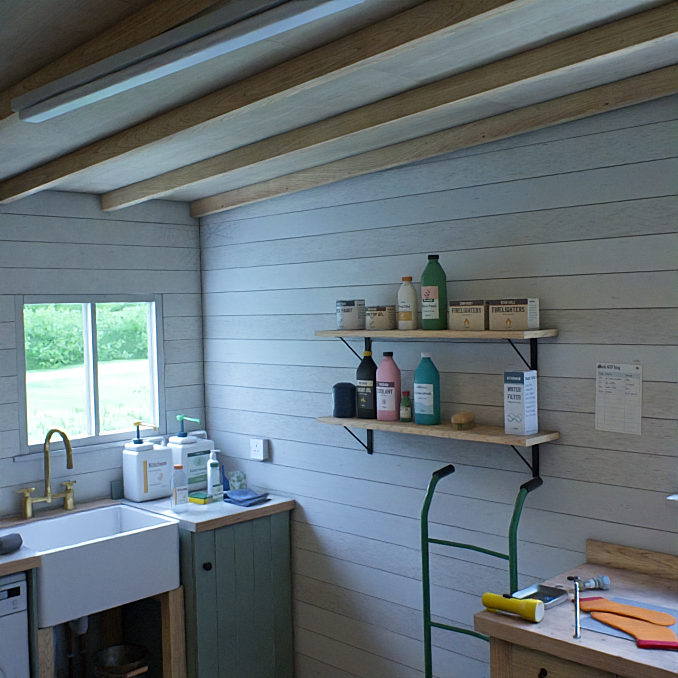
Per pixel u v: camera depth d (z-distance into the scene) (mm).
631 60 2304
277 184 3552
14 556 2800
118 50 1806
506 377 2693
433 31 1793
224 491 3819
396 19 1863
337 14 1842
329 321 3442
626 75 2440
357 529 3379
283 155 2845
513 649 2179
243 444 3867
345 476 3417
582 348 2654
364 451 3334
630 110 2512
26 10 1712
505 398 2699
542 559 2787
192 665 3321
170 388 3923
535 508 2799
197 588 3291
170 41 1649
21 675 2841
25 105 2097
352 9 1820
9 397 3381
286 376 3640
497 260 2862
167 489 3718
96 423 3659
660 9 1918
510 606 2194
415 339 3128
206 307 4021
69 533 3416
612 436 2596
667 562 2470
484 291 2904
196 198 3914
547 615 2208
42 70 2048
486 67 2252
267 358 3723
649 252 2490
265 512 3513
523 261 2791
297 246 3557
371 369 3126
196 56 1634
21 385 3420
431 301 2898
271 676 3565
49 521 3356
